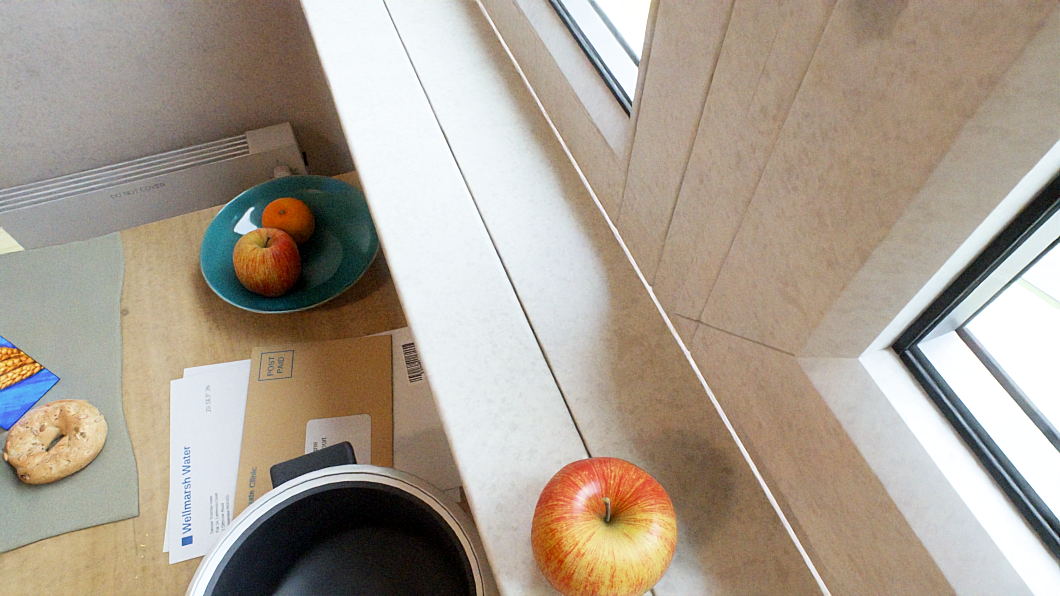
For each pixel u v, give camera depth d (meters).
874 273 0.224
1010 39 0.153
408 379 0.727
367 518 0.559
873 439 0.254
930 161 0.184
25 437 0.652
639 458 0.392
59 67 1.018
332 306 0.780
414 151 0.528
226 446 0.680
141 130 1.151
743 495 0.381
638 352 0.431
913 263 0.213
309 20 0.622
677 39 0.324
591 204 0.501
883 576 0.267
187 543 0.626
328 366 0.731
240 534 0.474
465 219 0.490
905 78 0.184
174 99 1.128
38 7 0.944
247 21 1.067
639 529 0.302
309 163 1.347
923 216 0.198
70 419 0.661
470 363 0.424
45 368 0.694
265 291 0.744
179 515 0.640
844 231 0.227
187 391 0.713
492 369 0.422
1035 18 0.147
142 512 0.643
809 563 0.385
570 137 0.516
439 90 0.569
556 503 0.309
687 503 0.378
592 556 0.295
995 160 0.175
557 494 0.312
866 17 0.190
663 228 0.407
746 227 0.284
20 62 0.993
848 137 0.211
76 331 0.751
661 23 0.334
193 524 0.636
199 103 1.151
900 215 0.201
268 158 1.188
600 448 0.395
